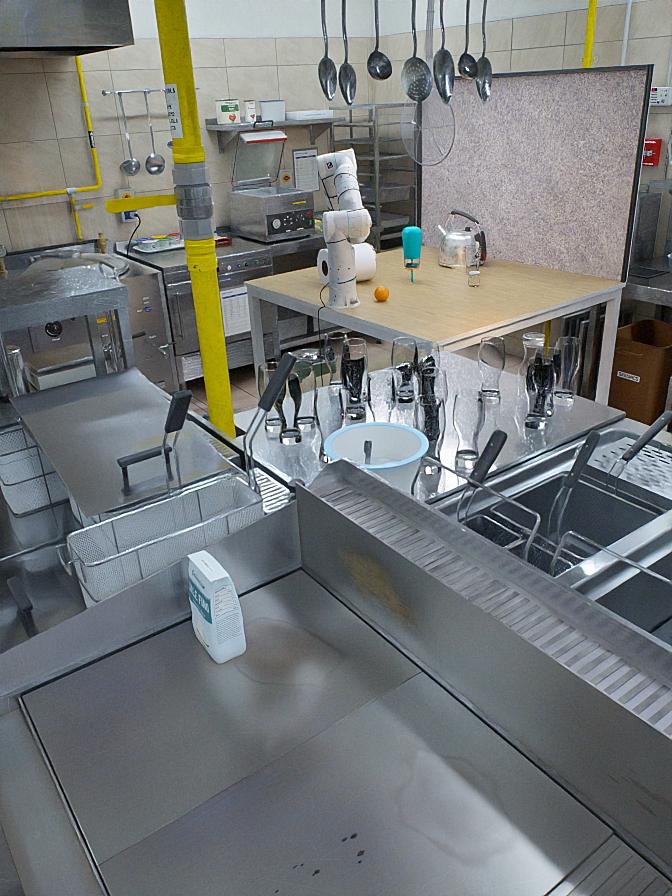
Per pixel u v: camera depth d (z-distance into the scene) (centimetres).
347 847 97.6
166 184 499.9
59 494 182.5
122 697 124.0
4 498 185.6
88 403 176.7
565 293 341.5
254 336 402.9
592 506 196.7
